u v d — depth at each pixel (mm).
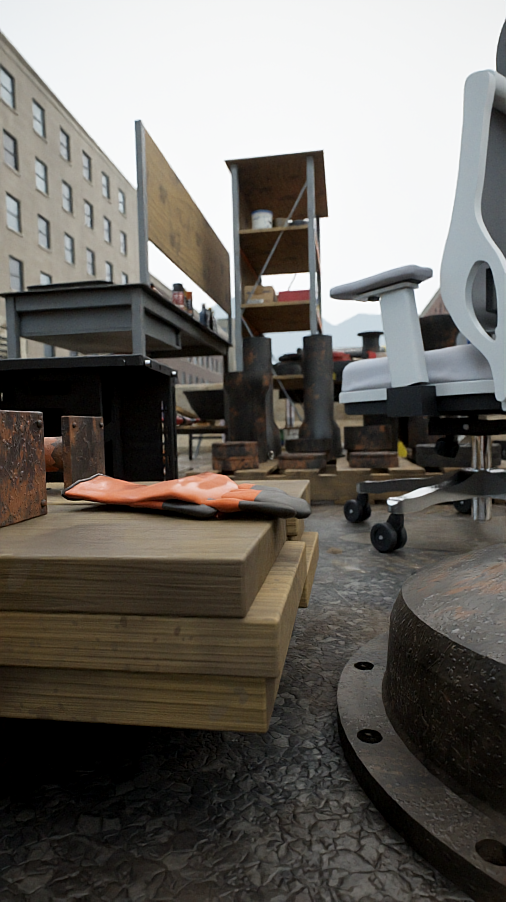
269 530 450
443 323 2589
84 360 1003
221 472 2108
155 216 2344
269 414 2756
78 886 347
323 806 414
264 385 2423
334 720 534
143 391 1224
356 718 495
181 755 483
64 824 402
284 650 367
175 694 358
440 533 1409
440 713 413
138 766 469
